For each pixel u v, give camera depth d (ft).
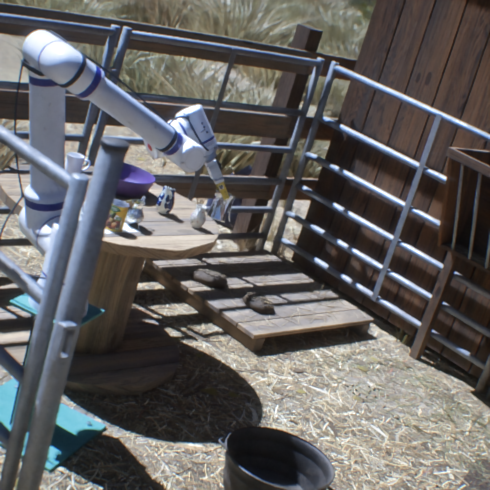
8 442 8.118
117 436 11.784
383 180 17.819
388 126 17.710
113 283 12.963
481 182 15.909
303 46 18.298
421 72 17.170
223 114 17.510
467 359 16.304
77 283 7.359
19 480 7.965
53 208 10.853
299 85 18.619
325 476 11.604
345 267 18.471
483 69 16.296
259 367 14.759
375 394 15.042
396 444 13.696
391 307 17.363
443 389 15.952
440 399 15.549
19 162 20.402
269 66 17.745
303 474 11.928
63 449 11.107
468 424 14.967
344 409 14.267
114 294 13.062
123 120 10.514
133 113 10.489
